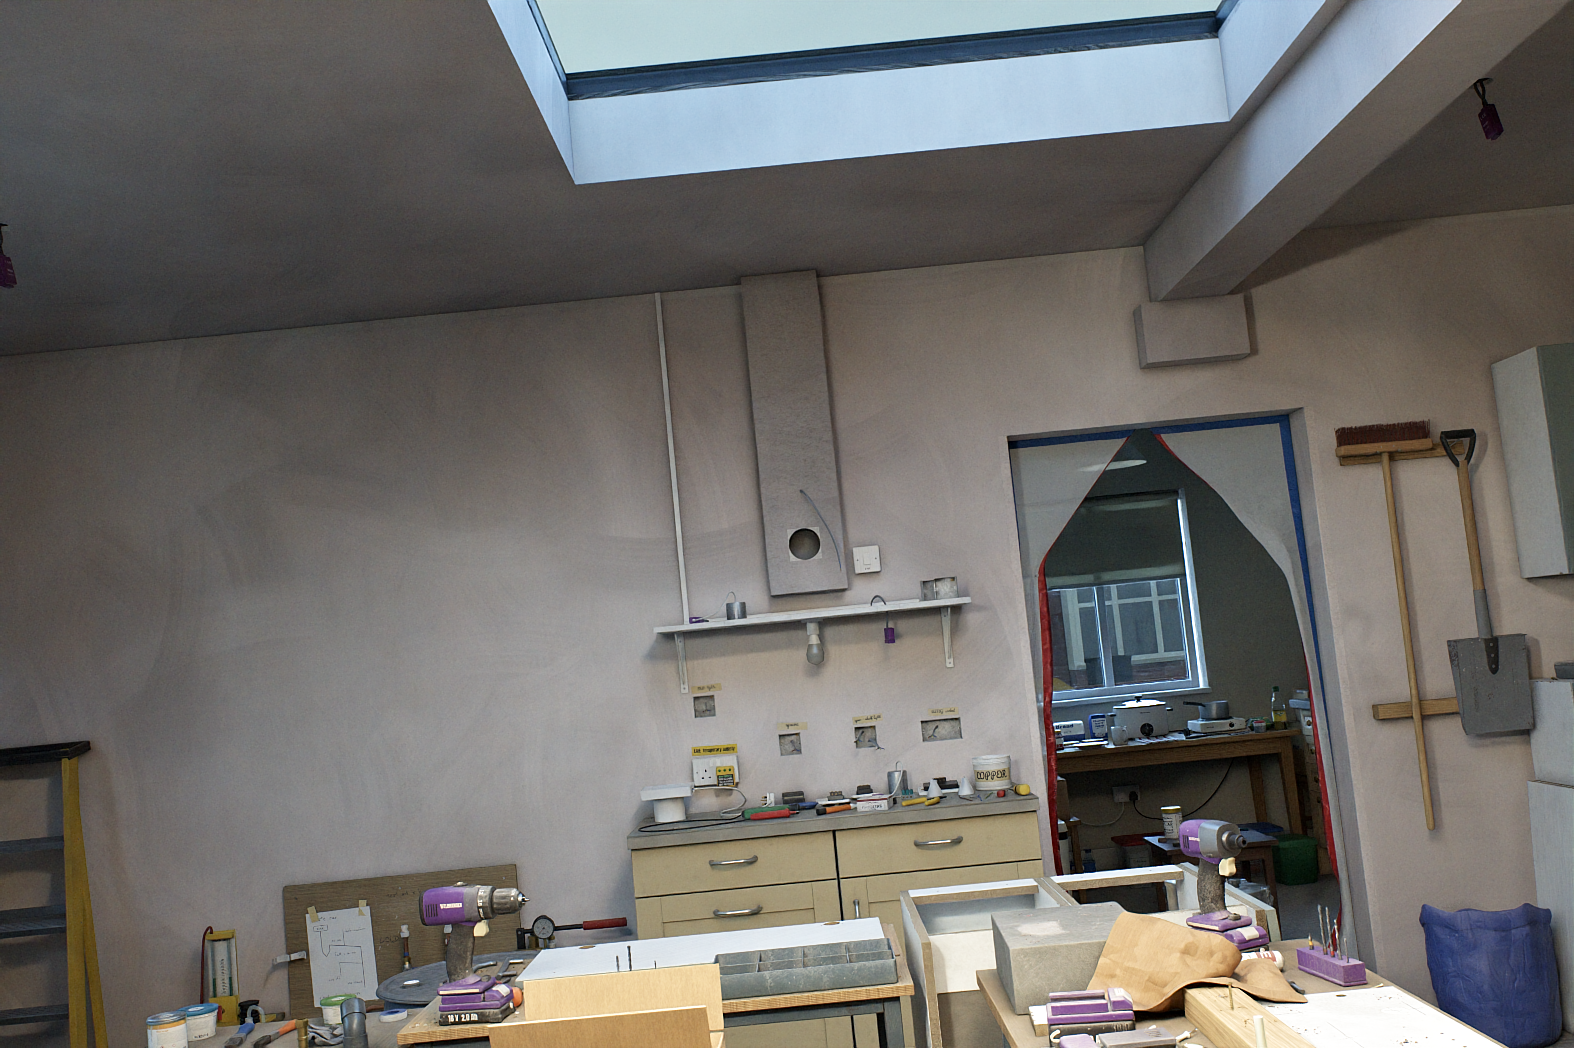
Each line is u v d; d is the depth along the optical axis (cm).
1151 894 752.8
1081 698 857.9
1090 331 494.7
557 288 479.2
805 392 482.6
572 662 486.1
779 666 485.4
